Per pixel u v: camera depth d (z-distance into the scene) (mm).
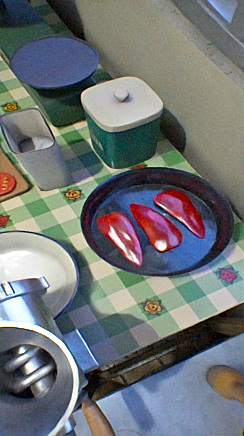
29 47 573
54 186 590
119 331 507
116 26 604
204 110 513
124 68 679
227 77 422
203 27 439
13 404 326
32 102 684
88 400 476
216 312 516
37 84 541
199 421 596
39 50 571
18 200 597
